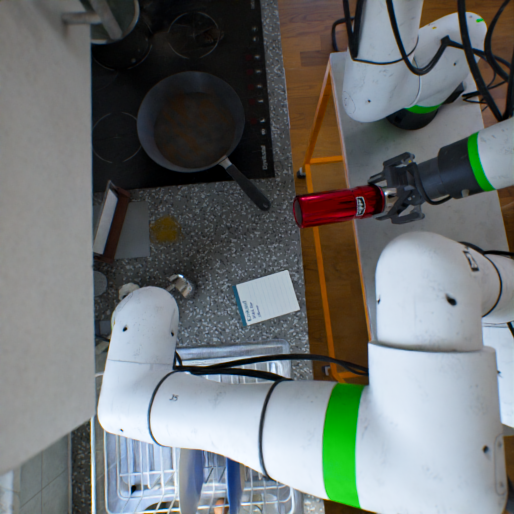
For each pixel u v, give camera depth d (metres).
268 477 0.380
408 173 0.620
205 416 0.424
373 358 0.354
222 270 0.862
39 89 0.257
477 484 0.288
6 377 0.204
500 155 0.506
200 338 0.842
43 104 0.261
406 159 0.672
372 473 0.315
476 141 0.534
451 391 0.297
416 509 0.303
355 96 0.669
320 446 0.340
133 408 0.465
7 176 0.218
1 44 0.222
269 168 0.887
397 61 0.579
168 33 0.935
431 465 0.296
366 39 0.561
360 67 0.606
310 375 0.831
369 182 0.734
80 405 0.280
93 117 0.906
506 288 0.460
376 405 0.342
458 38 0.650
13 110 0.228
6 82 0.223
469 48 0.479
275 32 0.941
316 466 0.339
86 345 0.296
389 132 0.893
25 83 0.242
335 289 1.762
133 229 0.872
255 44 0.930
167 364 0.532
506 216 1.805
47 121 0.264
